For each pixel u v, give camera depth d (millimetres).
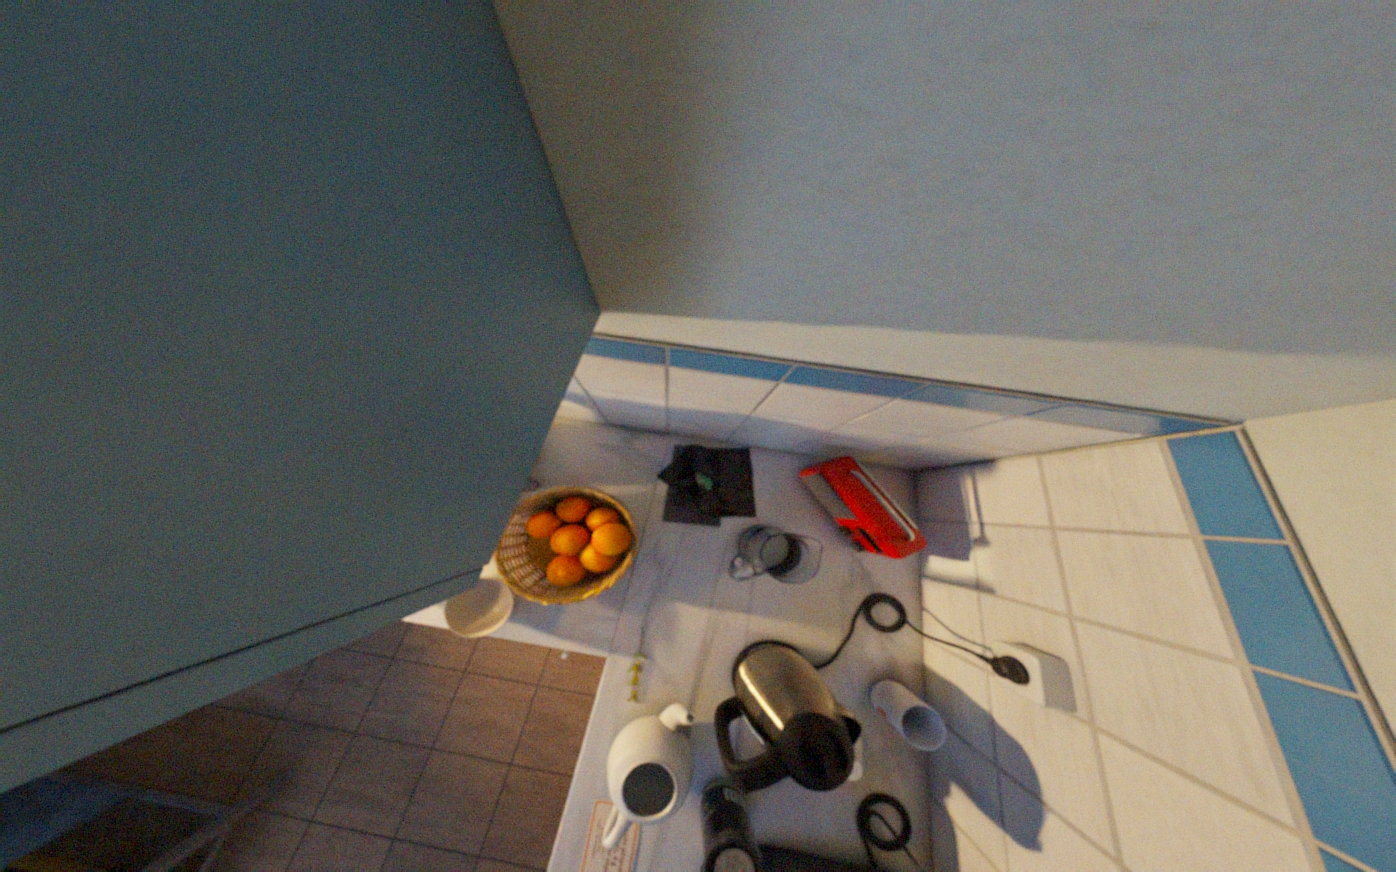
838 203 199
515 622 701
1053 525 523
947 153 165
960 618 632
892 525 653
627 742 561
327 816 1194
